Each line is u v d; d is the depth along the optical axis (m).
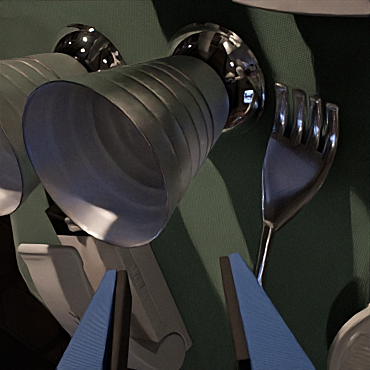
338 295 0.257
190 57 0.219
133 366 0.327
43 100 0.201
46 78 0.238
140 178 0.226
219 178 0.263
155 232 0.198
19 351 2.323
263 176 0.236
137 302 0.309
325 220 0.242
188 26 0.231
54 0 0.267
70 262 0.283
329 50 0.205
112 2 0.249
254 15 0.215
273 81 0.224
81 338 0.109
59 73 0.243
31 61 0.242
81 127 0.220
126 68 0.198
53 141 0.214
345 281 0.251
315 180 0.226
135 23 0.247
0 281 1.634
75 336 0.110
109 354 0.107
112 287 0.124
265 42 0.218
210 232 0.283
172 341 0.323
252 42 0.221
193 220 0.286
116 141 0.229
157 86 0.191
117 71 0.193
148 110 0.181
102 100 0.221
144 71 0.197
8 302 2.252
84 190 0.220
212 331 0.320
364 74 0.203
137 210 0.217
